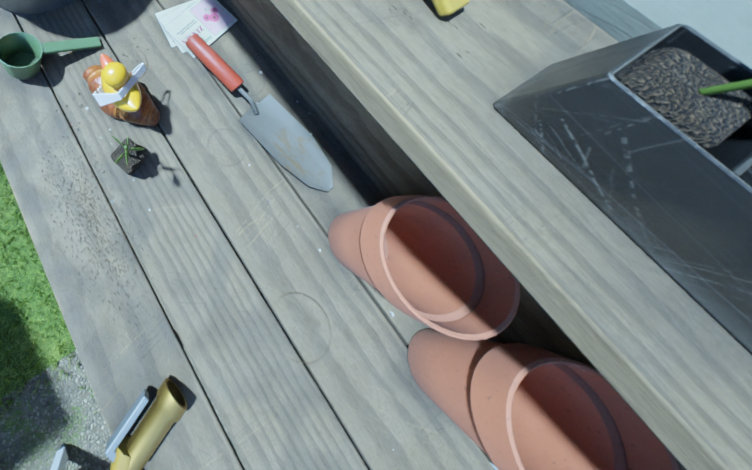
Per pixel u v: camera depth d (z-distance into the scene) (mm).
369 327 348
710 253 124
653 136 122
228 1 494
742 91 123
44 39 494
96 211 401
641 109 122
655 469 225
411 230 341
